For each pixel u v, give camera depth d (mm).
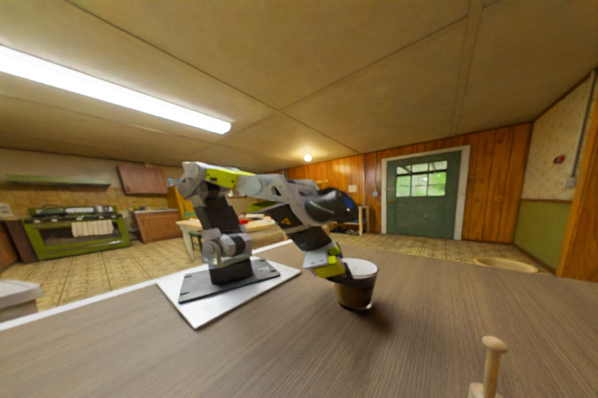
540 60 982
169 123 1611
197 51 855
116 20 701
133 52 850
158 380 163
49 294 1246
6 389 159
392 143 2417
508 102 1424
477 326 217
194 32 760
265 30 761
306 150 2629
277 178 196
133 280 1435
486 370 125
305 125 1736
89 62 901
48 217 2028
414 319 233
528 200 1767
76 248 2150
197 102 1289
